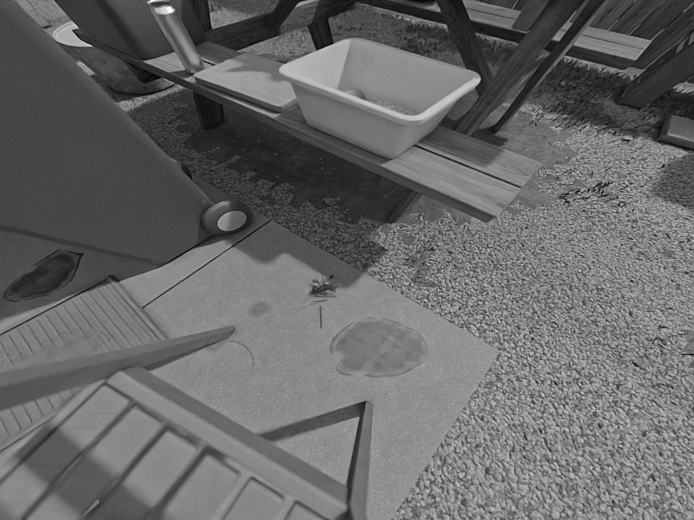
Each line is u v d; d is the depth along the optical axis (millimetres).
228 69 687
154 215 636
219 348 723
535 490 586
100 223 550
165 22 580
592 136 1266
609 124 1322
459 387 685
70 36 1230
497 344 752
